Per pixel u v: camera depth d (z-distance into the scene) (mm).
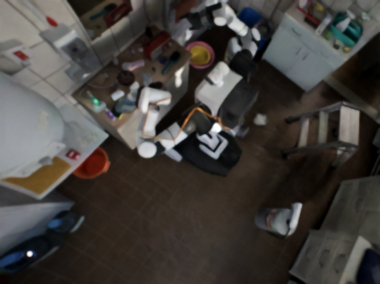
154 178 2421
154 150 1233
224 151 2321
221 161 2455
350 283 1739
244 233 2512
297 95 3156
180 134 1263
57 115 1134
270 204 2667
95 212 2208
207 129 1284
